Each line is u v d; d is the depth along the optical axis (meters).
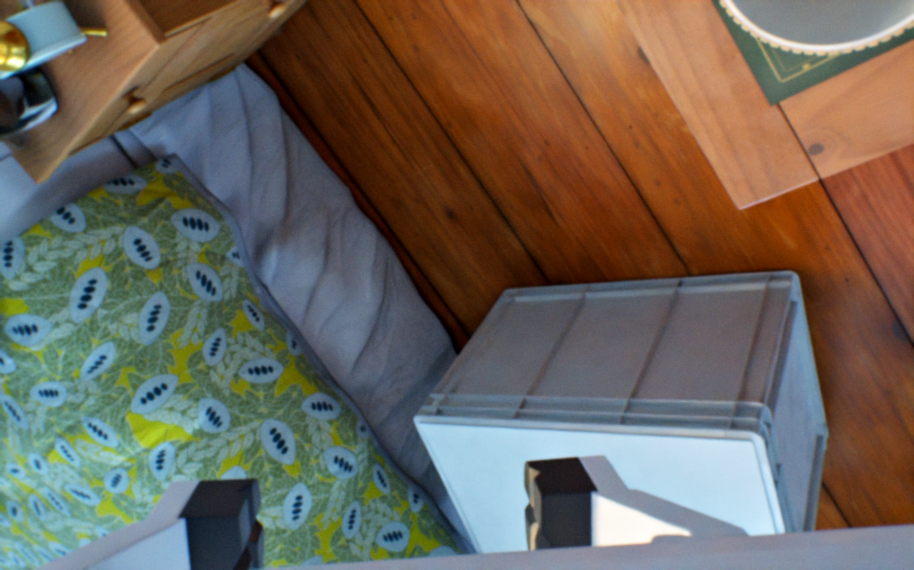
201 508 0.122
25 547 1.718
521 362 1.426
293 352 1.451
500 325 1.570
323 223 1.619
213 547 0.120
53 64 0.973
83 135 1.038
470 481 1.412
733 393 1.152
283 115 1.671
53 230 1.230
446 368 1.789
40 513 1.543
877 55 0.430
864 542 0.088
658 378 1.244
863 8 0.351
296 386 1.411
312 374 1.469
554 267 1.591
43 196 1.274
